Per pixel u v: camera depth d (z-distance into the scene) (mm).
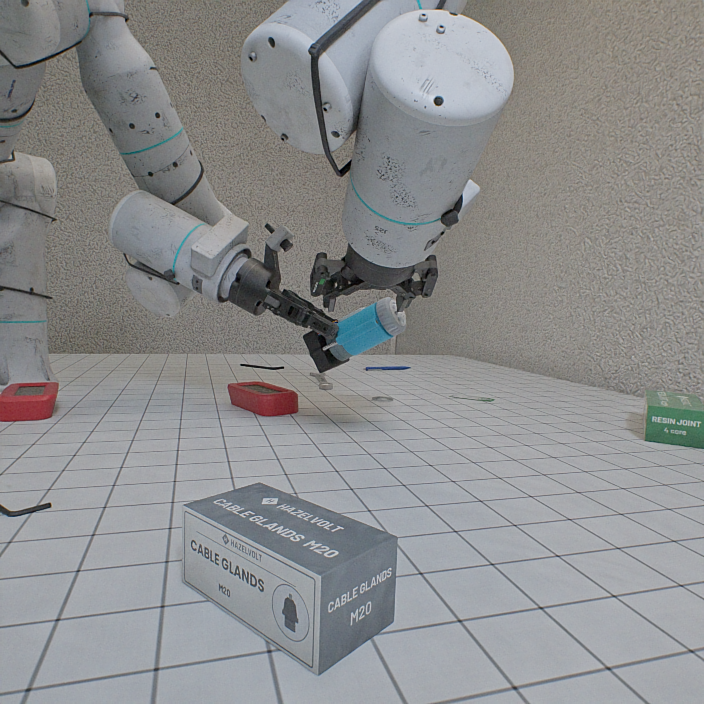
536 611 309
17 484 483
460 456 620
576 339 1359
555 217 1442
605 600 323
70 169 2113
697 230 1032
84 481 497
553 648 276
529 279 1553
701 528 436
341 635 259
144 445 622
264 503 328
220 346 2348
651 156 1138
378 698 237
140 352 2256
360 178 422
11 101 737
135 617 290
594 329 1298
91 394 923
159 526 405
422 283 639
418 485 516
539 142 1511
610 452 659
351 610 263
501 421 816
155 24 2147
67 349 2176
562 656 270
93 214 2153
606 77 1264
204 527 306
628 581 347
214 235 737
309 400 935
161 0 2144
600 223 1280
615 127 1236
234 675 248
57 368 1221
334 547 272
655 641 284
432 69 336
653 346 1130
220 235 740
